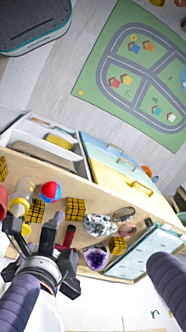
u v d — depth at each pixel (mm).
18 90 995
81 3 597
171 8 550
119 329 705
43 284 197
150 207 661
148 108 1068
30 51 769
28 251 252
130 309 818
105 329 680
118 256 798
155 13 594
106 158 874
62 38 764
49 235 244
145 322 790
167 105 1035
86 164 712
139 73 899
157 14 597
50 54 838
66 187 545
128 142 1272
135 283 924
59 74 934
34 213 542
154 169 1432
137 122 1150
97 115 1134
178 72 850
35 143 706
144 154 1337
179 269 60
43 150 709
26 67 889
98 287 841
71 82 973
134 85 962
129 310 811
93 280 861
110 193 563
